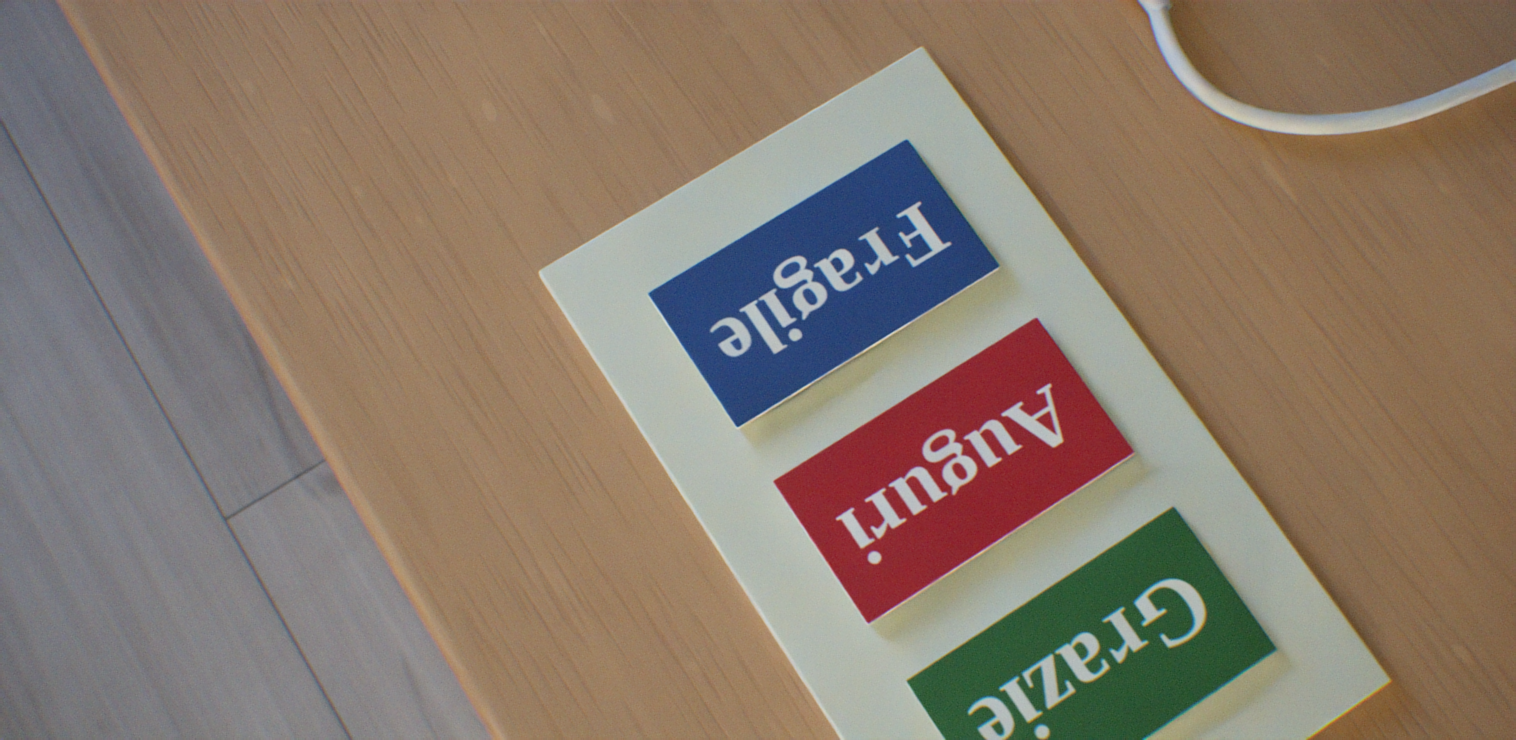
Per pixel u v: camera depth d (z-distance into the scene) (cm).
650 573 37.4
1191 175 39.9
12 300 135.0
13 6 142.0
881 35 40.9
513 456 38.1
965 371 38.1
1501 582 37.3
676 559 37.5
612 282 38.9
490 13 41.1
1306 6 41.1
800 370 38.1
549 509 37.8
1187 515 37.4
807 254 38.8
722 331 38.4
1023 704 36.1
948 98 40.1
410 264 39.4
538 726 36.5
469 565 37.5
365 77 40.6
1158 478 37.6
